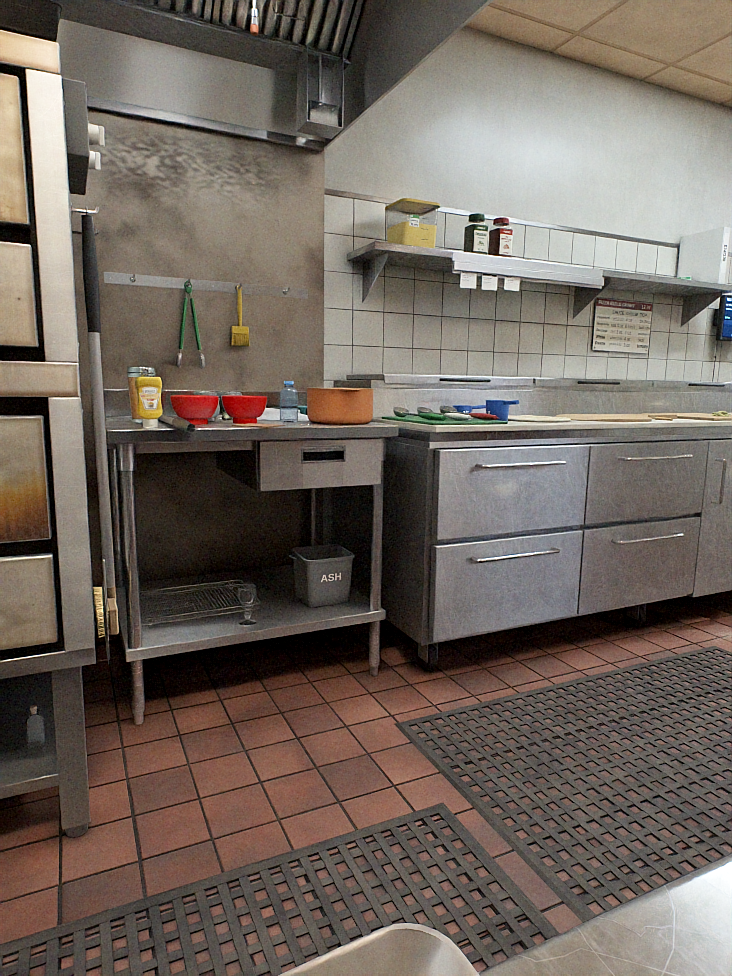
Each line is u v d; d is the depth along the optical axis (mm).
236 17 2115
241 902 1275
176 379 2485
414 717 1992
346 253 2710
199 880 1327
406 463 2196
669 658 2447
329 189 2633
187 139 2368
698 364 3764
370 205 2723
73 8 1990
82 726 1410
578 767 1745
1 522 1238
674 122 3389
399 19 1969
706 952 148
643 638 2654
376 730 1914
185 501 2574
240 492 2668
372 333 2820
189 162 2383
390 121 2703
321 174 2606
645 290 3394
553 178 3110
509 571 2239
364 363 2826
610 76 3162
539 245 3136
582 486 2327
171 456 2522
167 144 2341
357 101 2268
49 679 1868
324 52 2277
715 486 2653
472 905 1270
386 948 132
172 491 2545
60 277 1221
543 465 2173
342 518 2748
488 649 2515
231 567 2702
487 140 2919
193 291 2461
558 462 2198
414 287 2876
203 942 1178
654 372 3617
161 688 2155
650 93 3288
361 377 2612
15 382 1215
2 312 1185
